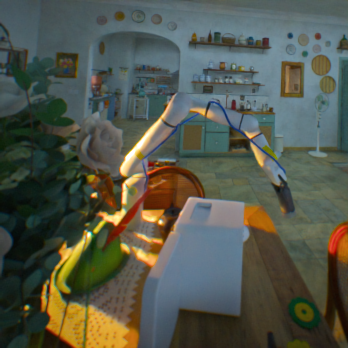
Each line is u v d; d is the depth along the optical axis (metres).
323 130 5.298
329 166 4.217
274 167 0.952
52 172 0.365
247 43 5.103
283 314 0.705
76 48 4.525
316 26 5.399
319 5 4.625
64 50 4.487
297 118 5.209
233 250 0.683
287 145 5.139
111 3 4.662
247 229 1.093
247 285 0.800
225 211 0.795
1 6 3.567
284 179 0.948
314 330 0.663
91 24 4.592
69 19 4.530
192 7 4.896
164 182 1.372
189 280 0.688
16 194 0.372
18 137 0.446
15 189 0.380
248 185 3.289
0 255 0.270
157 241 0.994
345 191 3.240
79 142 0.356
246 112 4.512
